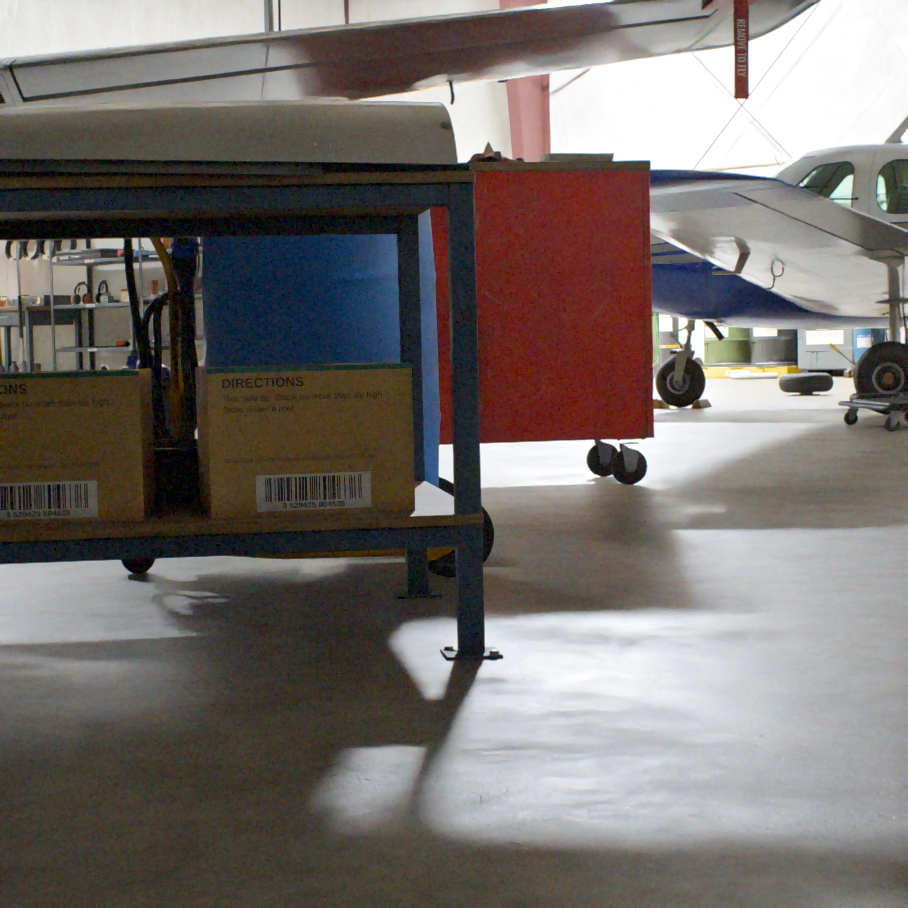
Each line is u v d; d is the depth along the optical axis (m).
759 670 2.927
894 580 3.942
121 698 2.824
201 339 17.360
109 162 3.002
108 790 2.236
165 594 4.005
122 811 2.133
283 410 3.134
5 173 2.992
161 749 2.458
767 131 23.355
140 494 3.115
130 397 3.106
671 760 2.321
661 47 5.628
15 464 3.097
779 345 21.990
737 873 1.828
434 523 3.100
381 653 3.175
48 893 1.817
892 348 11.540
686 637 3.264
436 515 3.100
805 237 9.279
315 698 2.786
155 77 4.892
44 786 2.265
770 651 3.099
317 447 3.147
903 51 22.344
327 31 4.744
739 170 22.887
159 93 5.092
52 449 3.101
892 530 4.929
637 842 1.949
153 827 2.058
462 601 3.114
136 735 2.551
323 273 4.141
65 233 3.753
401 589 3.915
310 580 4.182
